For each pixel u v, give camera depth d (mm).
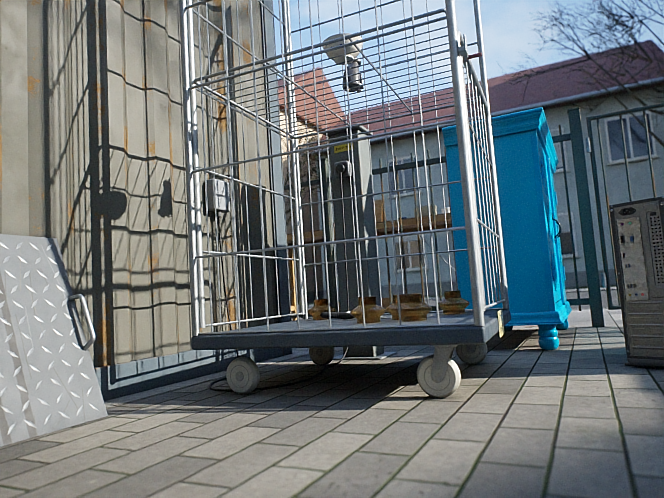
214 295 1974
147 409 1313
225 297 1953
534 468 717
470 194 1140
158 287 1705
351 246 2104
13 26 1360
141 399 1463
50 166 1395
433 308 3165
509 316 1709
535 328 2902
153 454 907
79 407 1207
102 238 1532
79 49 1539
